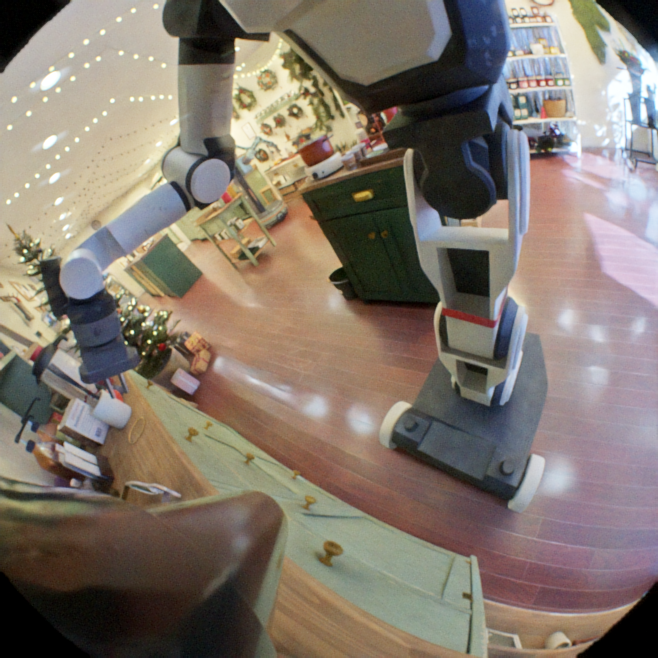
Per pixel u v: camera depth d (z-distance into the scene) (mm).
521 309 441
